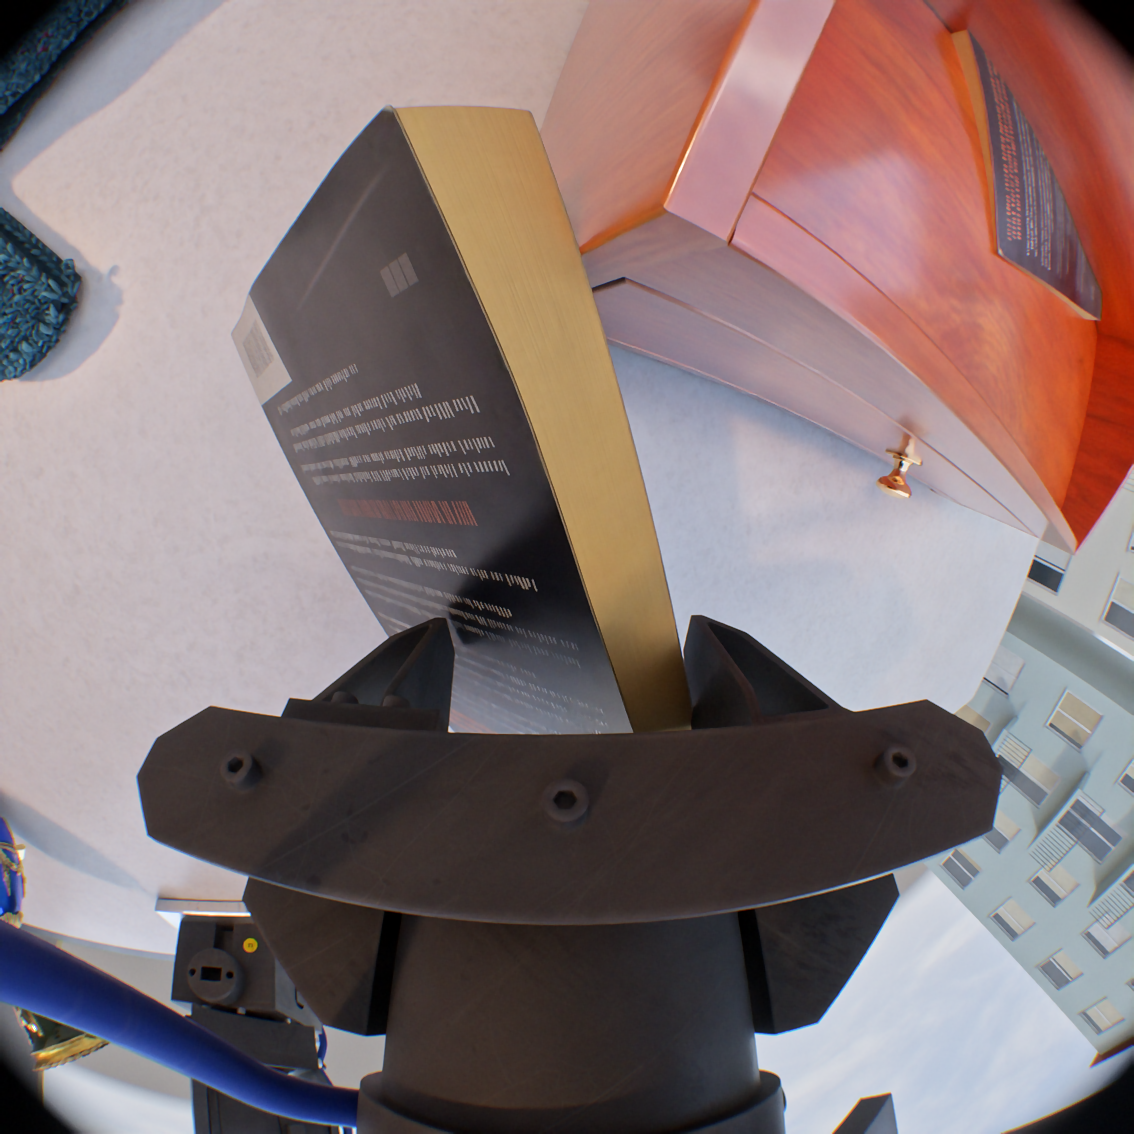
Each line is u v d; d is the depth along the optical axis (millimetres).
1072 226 88
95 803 148
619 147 50
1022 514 150
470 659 125
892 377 69
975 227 78
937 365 62
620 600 84
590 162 61
